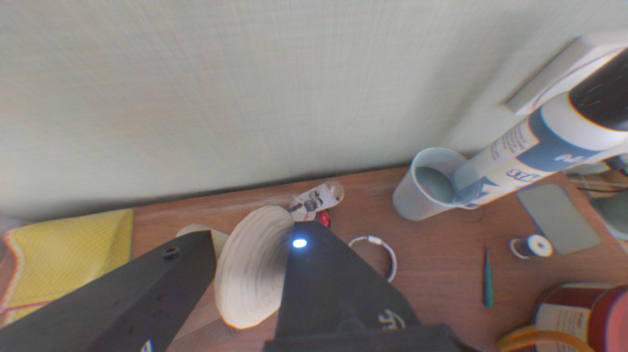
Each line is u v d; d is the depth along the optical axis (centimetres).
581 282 24.6
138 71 14.5
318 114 21.3
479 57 18.4
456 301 24.5
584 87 15.2
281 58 15.4
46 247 24.7
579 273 26.0
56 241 24.4
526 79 22.0
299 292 6.0
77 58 13.1
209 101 17.7
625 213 46.9
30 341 5.1
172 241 9.9
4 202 25.7
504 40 17.3
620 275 25.9
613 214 49.1
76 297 6.6
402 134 27.5
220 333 22.6
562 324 20.6
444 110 24.4
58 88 14.6
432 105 23.2
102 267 23.3
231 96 17.6
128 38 12.6
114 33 12.3
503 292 24.9
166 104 17.2
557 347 20.2
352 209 29.5
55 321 5.7
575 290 22.4
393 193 30.6
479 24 15.7
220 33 13.2
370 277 6.4
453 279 25.5
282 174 31.6
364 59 16.6
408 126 26.0
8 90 14.1
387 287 5.9
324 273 6.7
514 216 29.2
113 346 5.4
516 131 20.0
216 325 22.9
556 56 19.8
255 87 17.2
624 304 18.4
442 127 27.6
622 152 41.0
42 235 24.6
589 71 18.9
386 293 5.7
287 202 29.8
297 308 5.4
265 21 13.1
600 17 16.9
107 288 6.9
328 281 6.3
